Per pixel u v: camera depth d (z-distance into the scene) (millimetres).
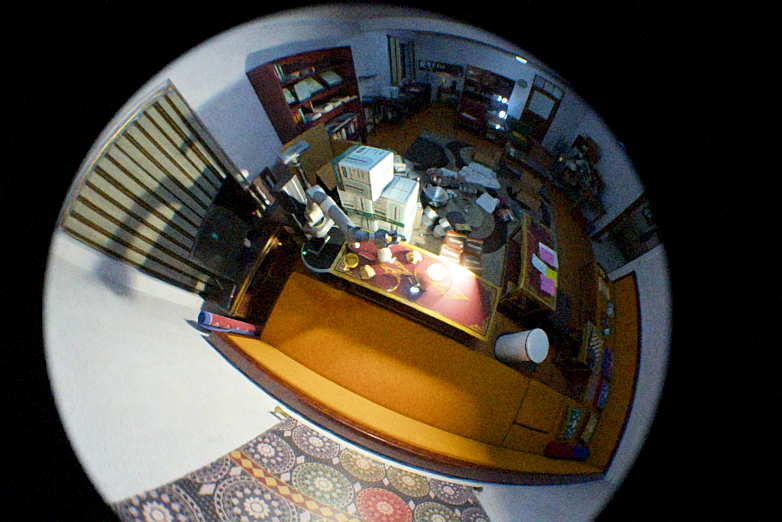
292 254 2093
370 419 981
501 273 1862
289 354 1557
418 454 760
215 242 1147
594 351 915
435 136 2543
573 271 1664
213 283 1773
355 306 1562
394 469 634
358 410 1053
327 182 1554
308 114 1330
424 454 765
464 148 2391
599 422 721
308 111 1337
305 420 855
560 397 1072
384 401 1380
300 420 830
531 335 1155
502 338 1636
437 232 1961
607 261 1471
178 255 1200
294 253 2119
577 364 1318
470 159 2305
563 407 1033
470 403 1271
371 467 614
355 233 916
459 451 859
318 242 1821
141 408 250
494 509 382
